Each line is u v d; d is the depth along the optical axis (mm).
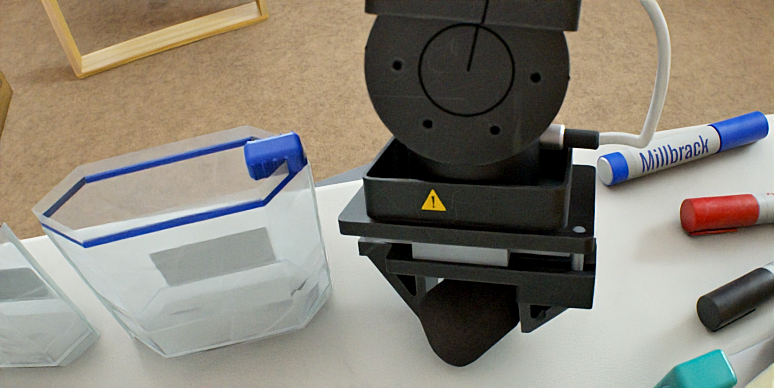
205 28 1608
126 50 1571
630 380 294
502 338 311
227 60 1556
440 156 179
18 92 1529
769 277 302
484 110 171
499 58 163
